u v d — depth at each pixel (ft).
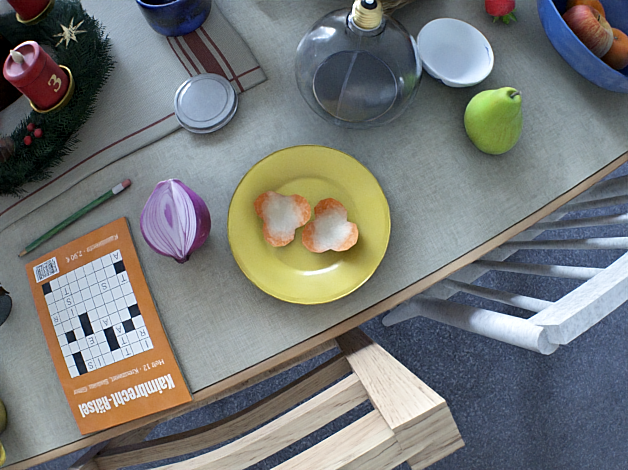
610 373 3.681
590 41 1.415
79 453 3.612
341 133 1.598
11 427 1.395
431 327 3.827
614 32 1.510
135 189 1.570
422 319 3.842
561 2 1.654
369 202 1.507
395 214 1.540
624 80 1.318
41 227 1.549
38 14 1.474
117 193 1.568
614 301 1.024
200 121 1.573
